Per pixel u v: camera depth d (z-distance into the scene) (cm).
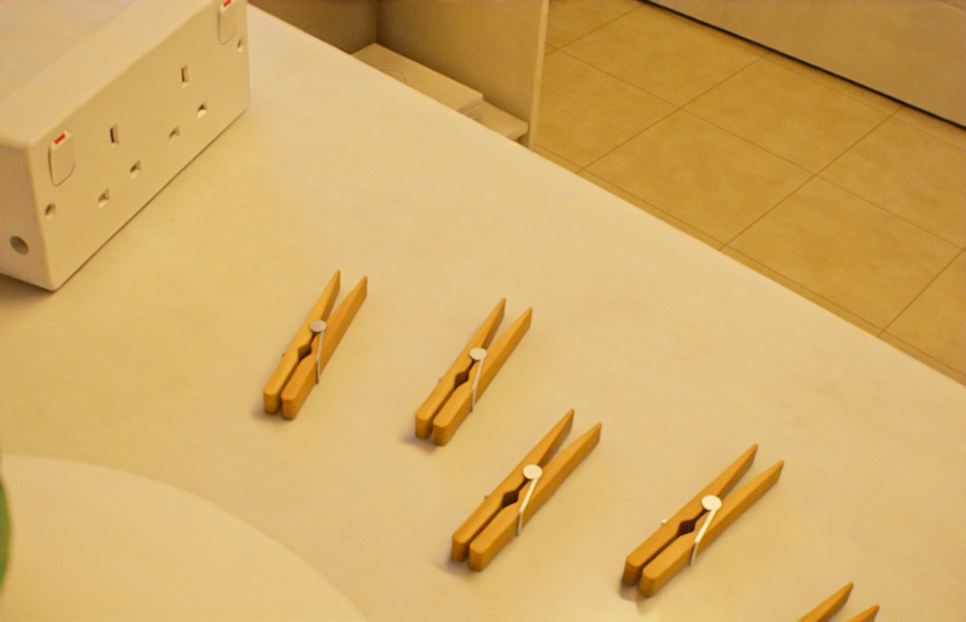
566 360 48.8
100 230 51.5
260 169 57.0
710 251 54.5
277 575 14.7
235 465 43.8
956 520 43.8
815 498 44.2
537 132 243.4
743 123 250.9
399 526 42.2
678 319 51.0
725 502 42.5
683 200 229.7
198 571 13.3
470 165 58.2
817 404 47.8
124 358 47.4
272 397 45.1
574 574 41.2
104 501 13.6
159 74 52.3
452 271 52.4
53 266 49.0
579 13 281.0
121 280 50.7
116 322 48.8
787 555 42.2
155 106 52.7
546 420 46.4
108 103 49.4
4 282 50.2
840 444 46.3
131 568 12.3
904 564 42.2
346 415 45.9
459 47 231.7
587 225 55.3
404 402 46.6
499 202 56.2
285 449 44.5
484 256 53.3
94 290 50.1
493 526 41.2
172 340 48.3
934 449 46.3
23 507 11.9
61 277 49.8
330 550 41.3
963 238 226.9
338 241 53.4
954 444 46.6
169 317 49.2
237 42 57.6
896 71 257.4
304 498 42.9
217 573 13.6
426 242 53.7
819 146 246.6
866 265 218.9
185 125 55.5
